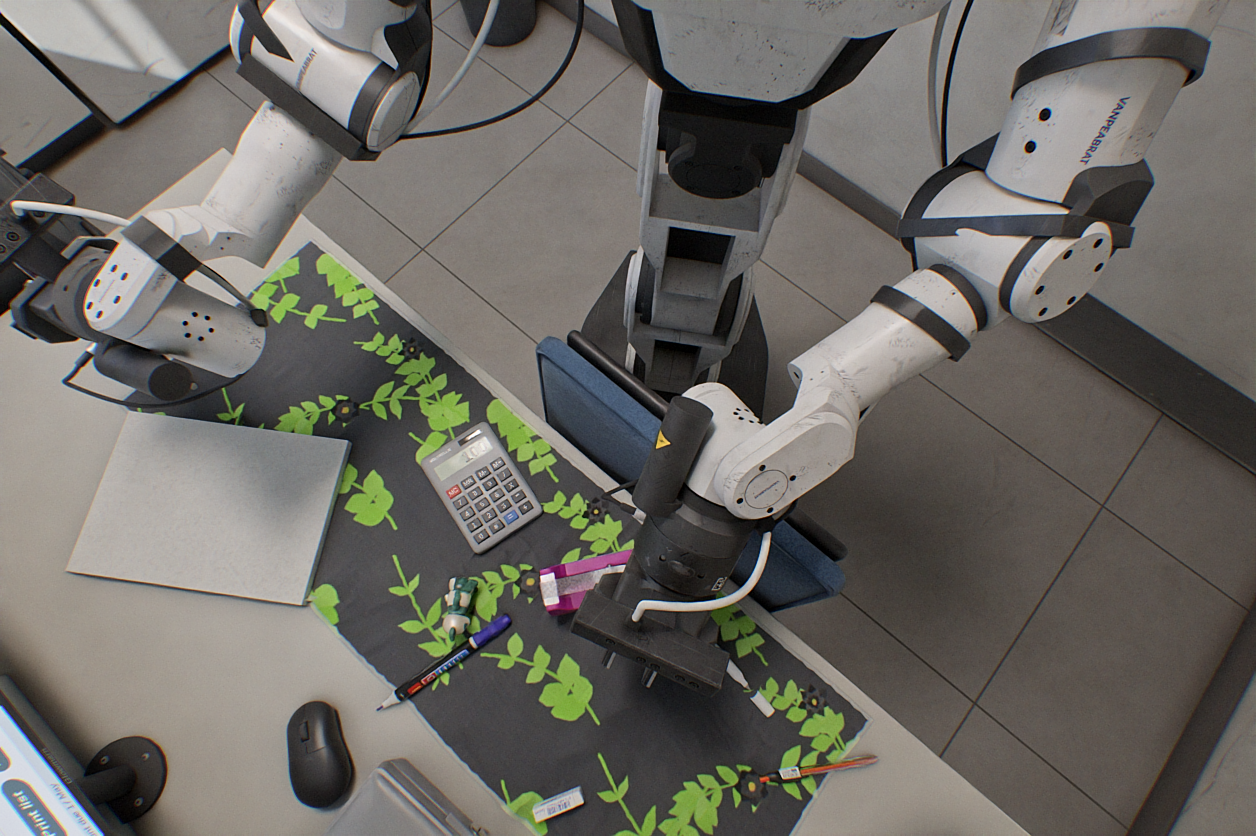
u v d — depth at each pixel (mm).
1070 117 404
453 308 1719
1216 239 1237
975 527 1546
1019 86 431
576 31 461
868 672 1443
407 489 818
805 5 399
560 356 708
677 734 732
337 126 531
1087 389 1658
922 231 495
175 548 779
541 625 768
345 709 739
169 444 820
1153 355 1524
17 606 772
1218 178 1158
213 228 519
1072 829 1350
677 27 449
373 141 539
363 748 726
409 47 515
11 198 551
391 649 758
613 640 487
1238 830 1174
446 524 804
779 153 673
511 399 857
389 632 764
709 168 679
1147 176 424
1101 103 392
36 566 786
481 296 1731
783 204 736
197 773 718
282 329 886
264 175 534
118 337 517
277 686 746
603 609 498
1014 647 1461
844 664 1448
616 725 731
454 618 728
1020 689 1434
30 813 523
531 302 1726
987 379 1665
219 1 1843
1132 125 397
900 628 1473
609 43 1994
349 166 1859
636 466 755
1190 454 1605
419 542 797
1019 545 1533
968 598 1494
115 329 503
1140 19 363
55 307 576
